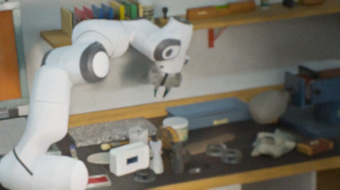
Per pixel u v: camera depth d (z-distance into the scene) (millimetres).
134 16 2768
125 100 3059
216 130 2862
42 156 1946
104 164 2621
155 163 2506
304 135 2740
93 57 1958
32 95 1962
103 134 2854
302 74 2771
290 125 2841
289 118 2865
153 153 2671
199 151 2658
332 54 3223
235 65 3130
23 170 1931
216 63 3107
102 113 3013
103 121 3024
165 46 2267
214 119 2901
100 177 2482
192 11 2868
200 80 3112
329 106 2753
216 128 2883
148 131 2859
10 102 2760
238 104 3066
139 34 2314
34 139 1933
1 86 2815
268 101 2688
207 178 2442
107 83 3020
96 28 2054
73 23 2736
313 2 2958
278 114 2706
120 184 2445
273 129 2825
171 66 2374
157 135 2754
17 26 2721
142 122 2952
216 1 3028
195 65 3088
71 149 2743
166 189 2413
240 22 2819
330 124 2768
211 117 2886
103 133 2865
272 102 2687
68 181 1881
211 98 3107
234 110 3060
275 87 3163
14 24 2717
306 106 2704
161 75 2420
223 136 2783
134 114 3047
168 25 2308
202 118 2877
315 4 2968
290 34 3148
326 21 3170
